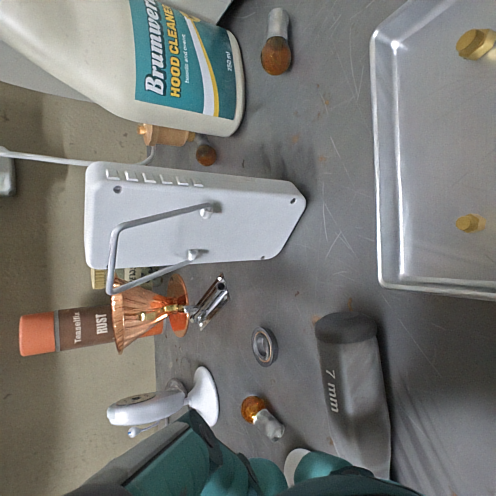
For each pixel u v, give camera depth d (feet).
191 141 1.329
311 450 0.751
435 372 0.490
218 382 1.200
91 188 0.486
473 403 0.448
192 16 0.910
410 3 0.451
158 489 0.173
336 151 0.650
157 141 1.241
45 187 1.768
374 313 0.585
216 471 0.297
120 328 1.554
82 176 1.867
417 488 0.529
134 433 1.052
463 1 0.442
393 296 0.550
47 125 1.775
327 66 0.662
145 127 1.263
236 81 0.920
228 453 0.330
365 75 0.582
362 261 0.604
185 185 0.558
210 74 0.874
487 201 0.411
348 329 0.515
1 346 1.664
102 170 0.504
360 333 0.513
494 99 0.405
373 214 0.579
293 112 0.763
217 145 1.132
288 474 0.787
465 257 0.436
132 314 1.328
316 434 0.734
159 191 0.535
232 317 1.081
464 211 0.435
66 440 1.816
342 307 0.651
